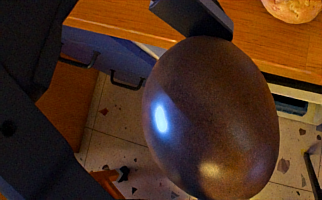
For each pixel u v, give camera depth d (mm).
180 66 89
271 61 294
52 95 959
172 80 87
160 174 1135
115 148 1159
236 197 82
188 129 79
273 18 305
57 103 990
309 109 1067
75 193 51
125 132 1173
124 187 1124
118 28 306
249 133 79
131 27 305
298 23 291
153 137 88
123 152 1155
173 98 83
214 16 110
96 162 1146
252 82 91
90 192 53
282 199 1110
